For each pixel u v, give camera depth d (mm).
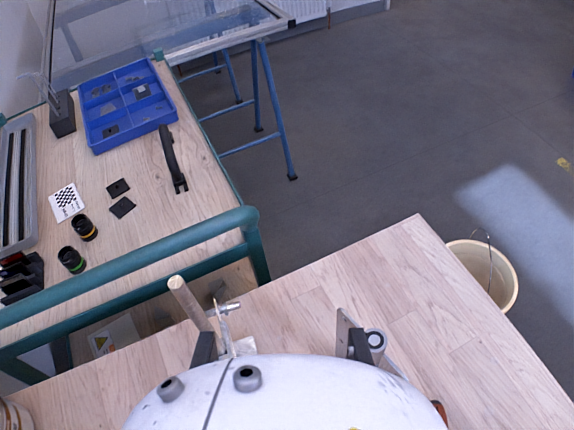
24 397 451
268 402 64
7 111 1154
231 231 638
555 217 1577
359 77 2345
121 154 792
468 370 427
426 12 2872
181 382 72
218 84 2447
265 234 1678
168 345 485
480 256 1271
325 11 2628
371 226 1650
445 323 466
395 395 71
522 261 1468
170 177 732
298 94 2287
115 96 924
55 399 448
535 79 2219
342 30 2758
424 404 74
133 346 487
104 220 682
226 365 76
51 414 436
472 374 424
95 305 576
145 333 885
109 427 424
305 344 470
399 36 2641
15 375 594
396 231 558
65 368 905
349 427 60
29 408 441
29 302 435
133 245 641
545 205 1622
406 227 561
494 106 2074
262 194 1821
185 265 606
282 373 71
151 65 958
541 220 1576
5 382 634
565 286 1376
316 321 487
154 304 931
